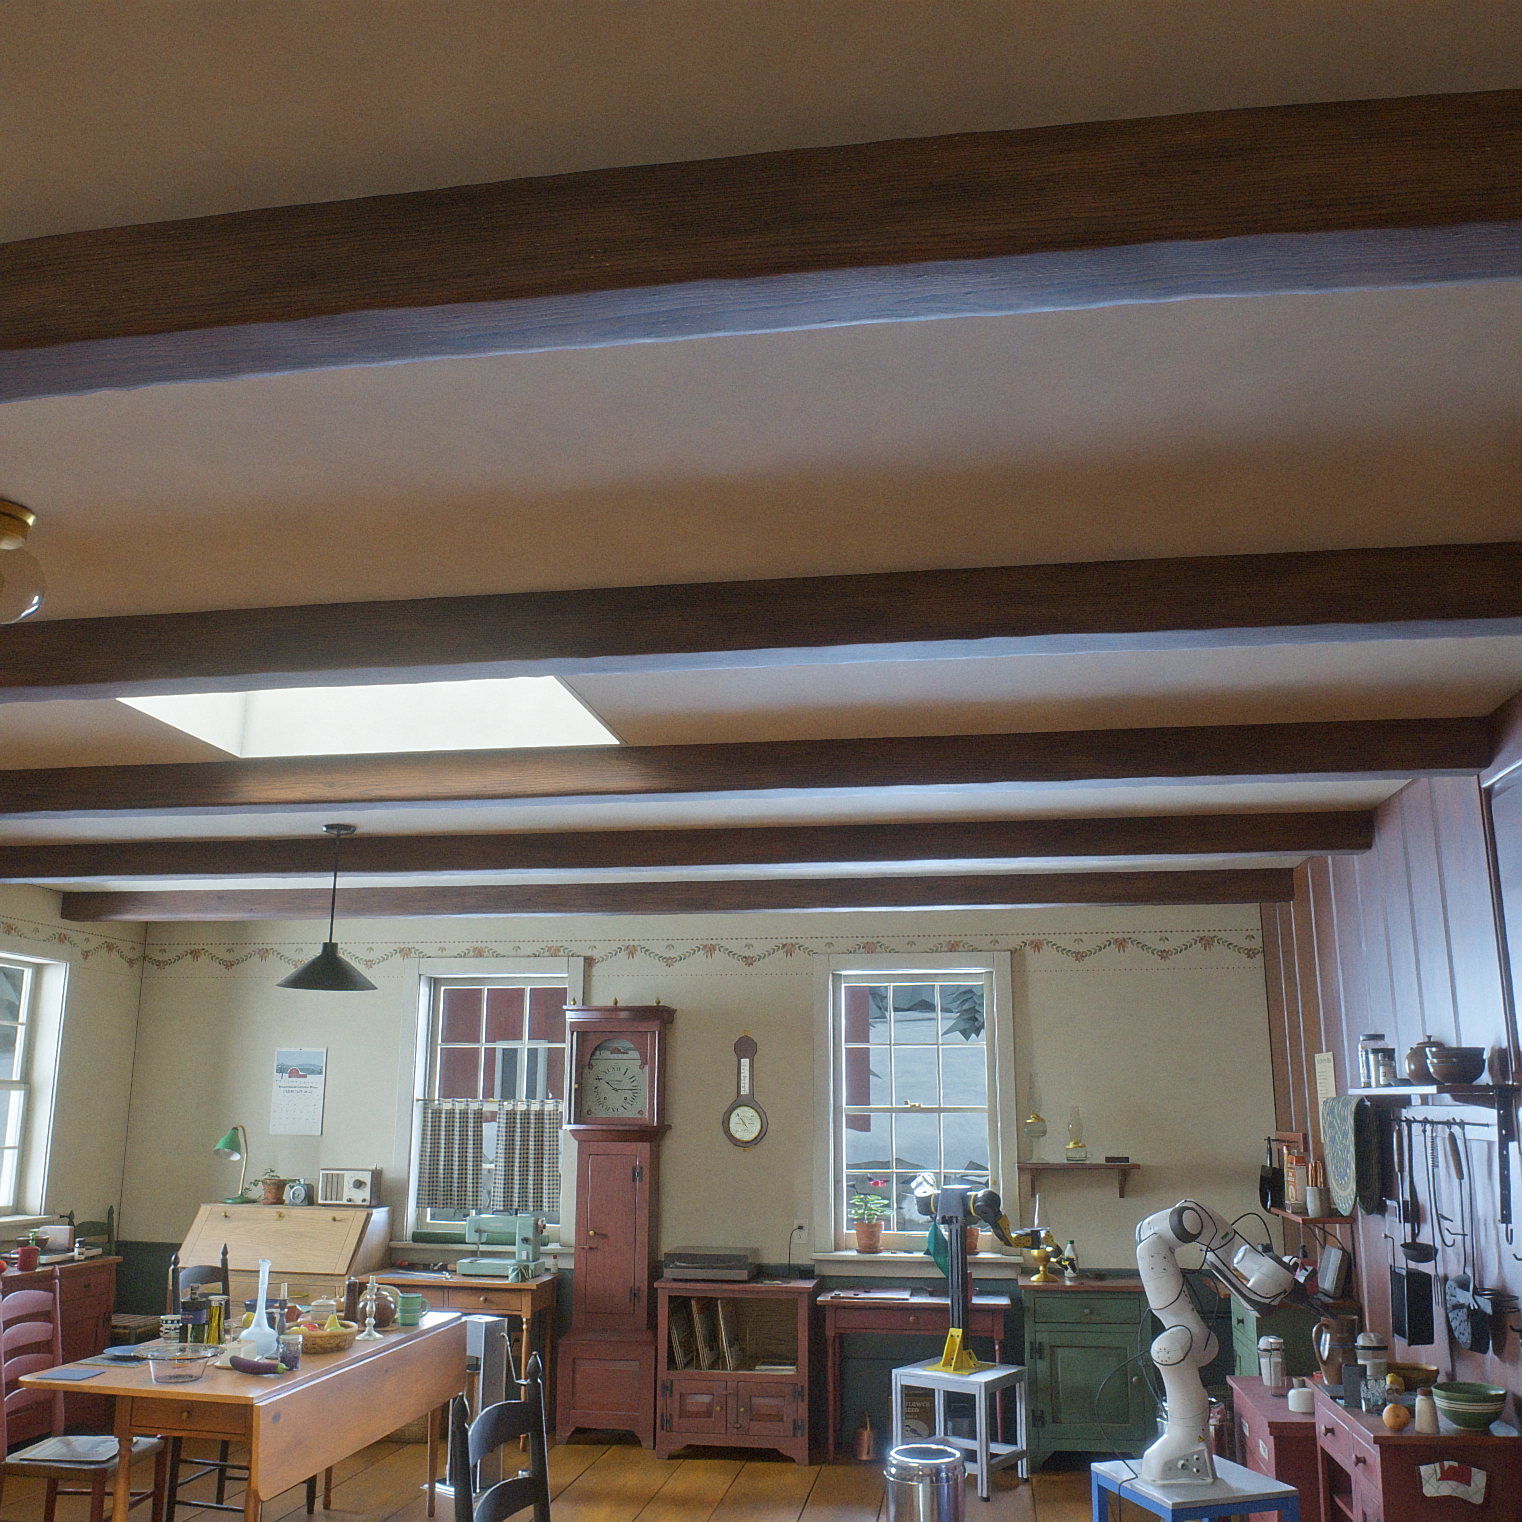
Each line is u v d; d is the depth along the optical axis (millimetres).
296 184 1533
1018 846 5028
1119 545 2546
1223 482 2279
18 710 3666
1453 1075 3599
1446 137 1361
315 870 5447
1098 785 3878
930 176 1445
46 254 1613
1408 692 3444
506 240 1509
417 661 2809
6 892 6574
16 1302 4479
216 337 1596
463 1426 2374
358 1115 7267
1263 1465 4471
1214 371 1929
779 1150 6881
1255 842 4895
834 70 1361
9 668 2952
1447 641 3057
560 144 1471
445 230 1527
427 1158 7177
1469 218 1356
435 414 2067
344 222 1554
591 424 2099
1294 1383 4795
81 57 1331
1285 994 6298
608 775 4010
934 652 2726
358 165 1502
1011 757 3835
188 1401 4065
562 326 1573
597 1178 6741
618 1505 5453
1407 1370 4216
